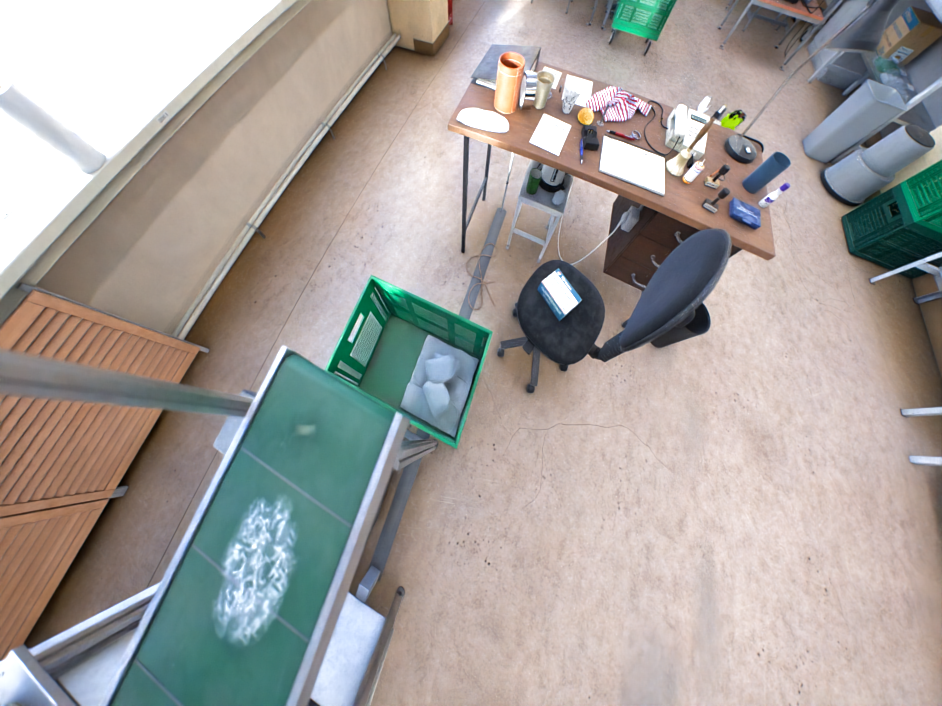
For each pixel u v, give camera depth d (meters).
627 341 0.616
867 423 1.307
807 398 1.352
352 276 1.582
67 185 0.800
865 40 0.558
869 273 1.625
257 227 1.614
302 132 1.805
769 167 0.750
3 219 0.756
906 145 1.511
